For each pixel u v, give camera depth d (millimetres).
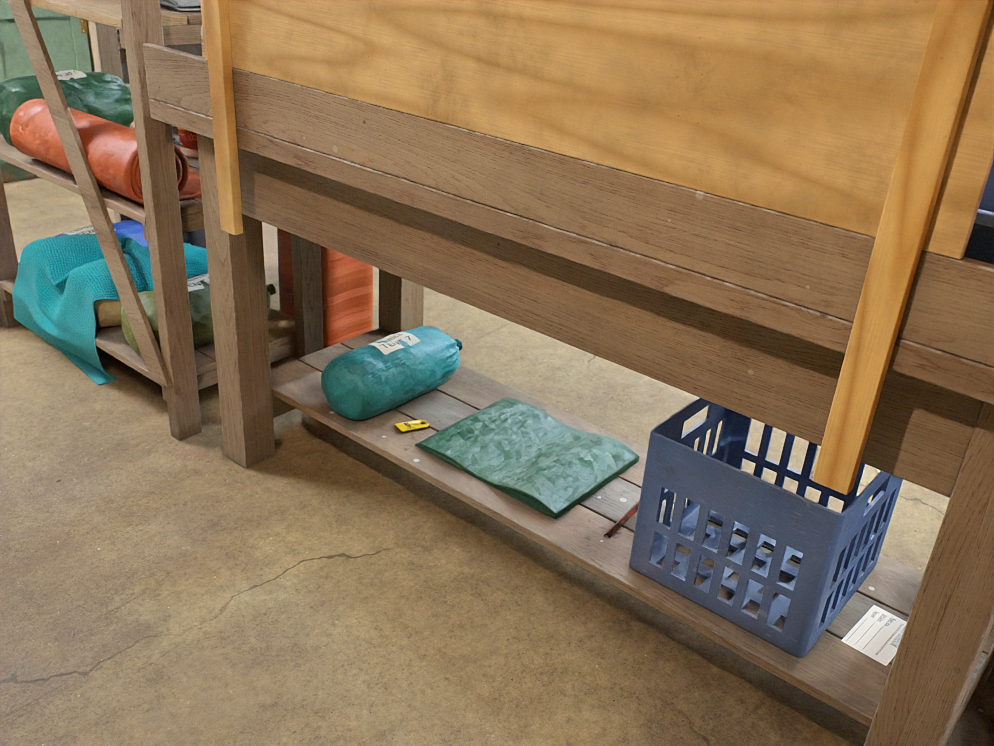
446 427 2022
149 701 1544
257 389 2101
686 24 1059
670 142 1120
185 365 2178
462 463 1891
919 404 1095
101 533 1919
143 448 2207
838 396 1064
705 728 1570
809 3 965
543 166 1253
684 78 1082
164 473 2122
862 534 1507
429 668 1649
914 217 948
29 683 1560
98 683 1570
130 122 2576
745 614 1514
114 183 2040
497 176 1310
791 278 1076
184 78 1716
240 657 1643
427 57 1323
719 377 1260
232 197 1707
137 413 2345
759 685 1665
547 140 1235
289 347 2464
